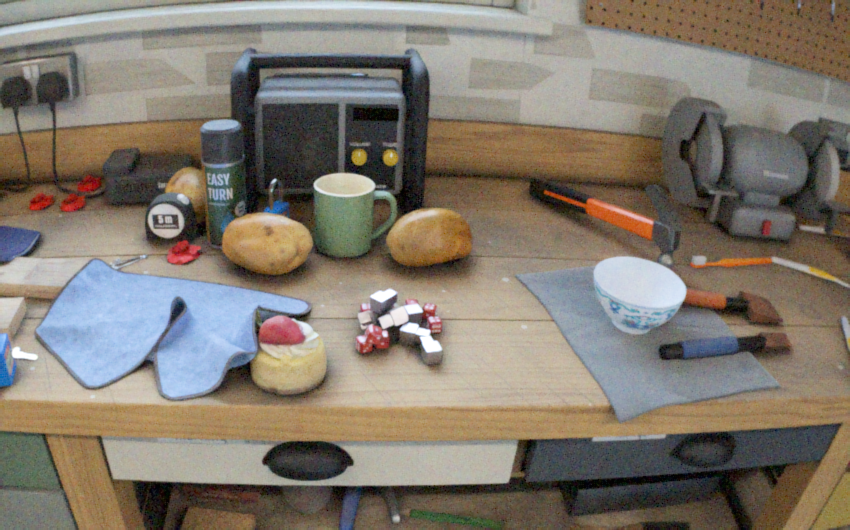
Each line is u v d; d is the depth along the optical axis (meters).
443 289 0.895
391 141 1.007
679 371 0.755
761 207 1.053
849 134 1.103
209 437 0.729
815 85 1.096
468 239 0.927
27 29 1.038
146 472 0.816
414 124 0.966
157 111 1.170
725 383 0.735
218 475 0.817
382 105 0.975
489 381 0.741
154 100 1.157
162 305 0.854
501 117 1.182
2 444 0.794
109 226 1.044
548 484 1.171
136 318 0.809
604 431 0.730
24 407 0.707
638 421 0.723
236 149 0.904
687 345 0.762
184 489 1.134
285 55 0.992
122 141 1.173
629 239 1.036
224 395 0.717
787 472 0.930
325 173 1.035
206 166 0.912
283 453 0.783
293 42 1.105
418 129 0.968
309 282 0.905
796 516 0.908
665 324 0.836
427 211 0.912
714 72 1.106
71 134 1.160
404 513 1.113
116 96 1.150
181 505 1.126
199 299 0.865
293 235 0.889
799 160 0.994
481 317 0.843
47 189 1.182
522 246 1.000
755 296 0.880
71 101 1.150
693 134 1.038
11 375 0.724
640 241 1.032
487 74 1.136
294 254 0.890
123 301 0.861
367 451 0.795
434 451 0.796
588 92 1.148
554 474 0.823
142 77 1.132
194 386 0.725
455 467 0.812
